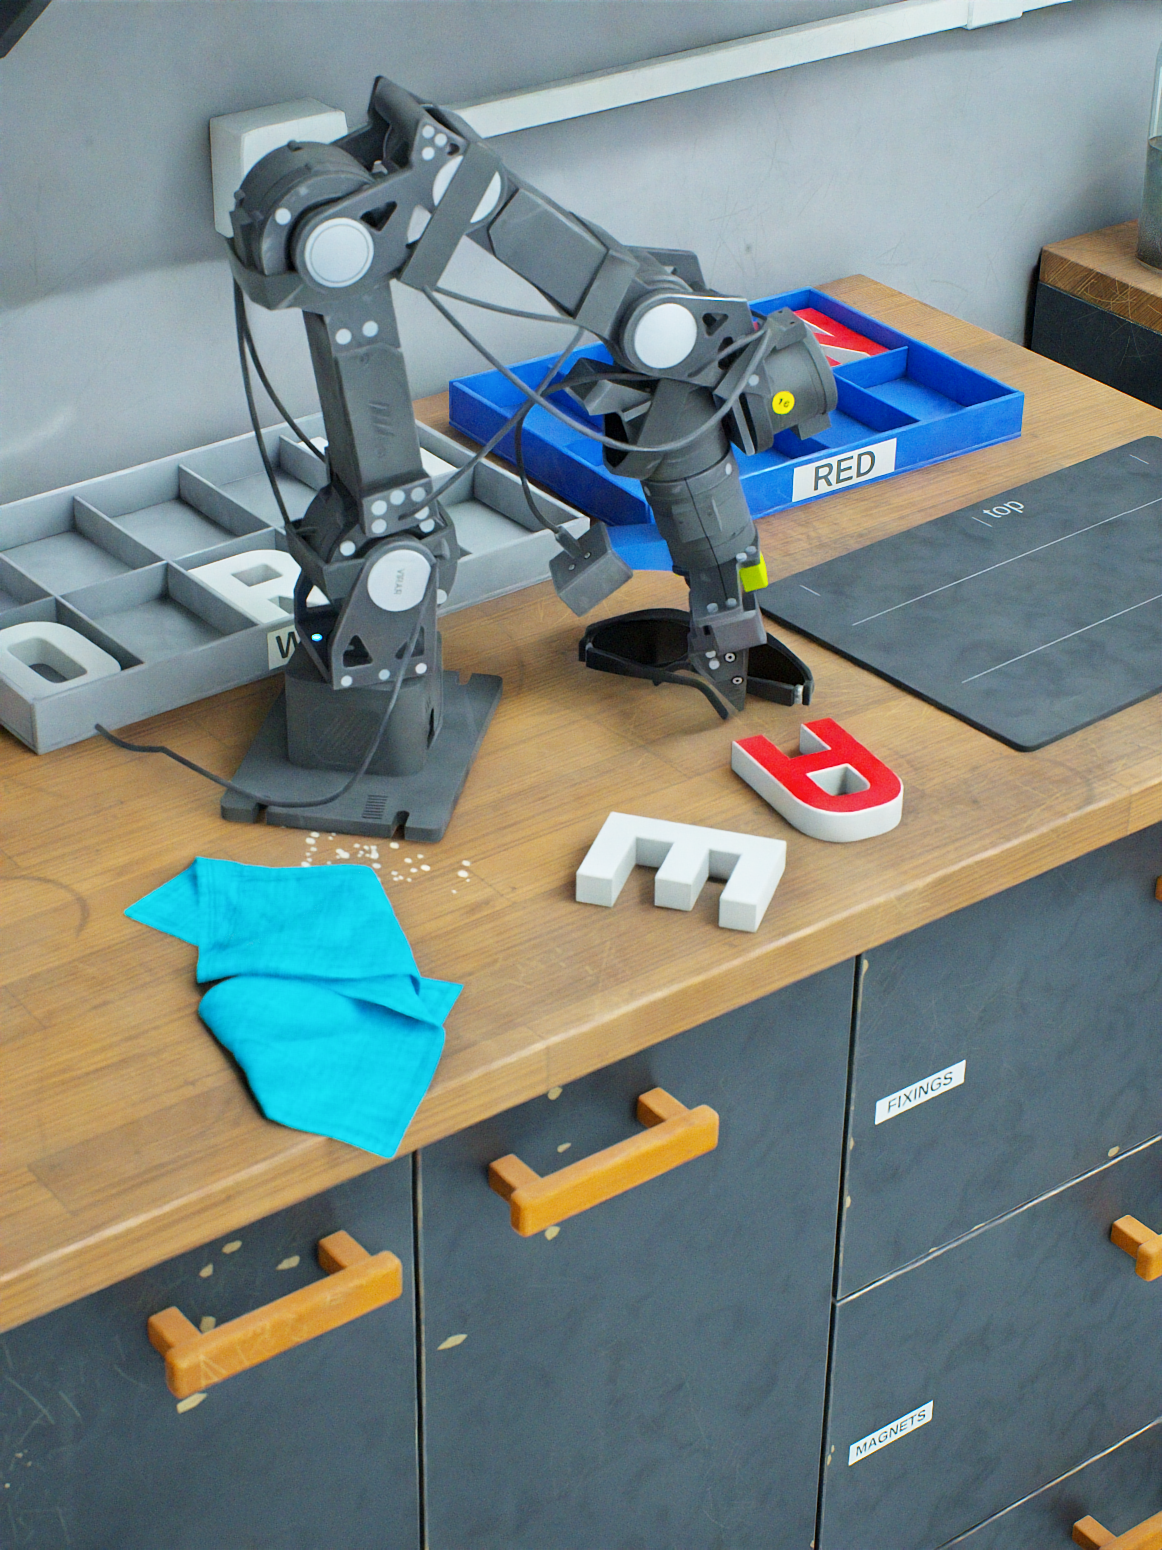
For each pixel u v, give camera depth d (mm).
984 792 1751
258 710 1823
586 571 1765
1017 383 2257
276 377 2148
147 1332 1475
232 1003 1535
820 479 2073
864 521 2054
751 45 2265
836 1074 1729
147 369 2078
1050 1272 1959
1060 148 2545
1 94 1923
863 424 2181
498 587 1949
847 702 1839
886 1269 1843
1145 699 1845
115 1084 1501
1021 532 2031
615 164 2256
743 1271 1754
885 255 2471
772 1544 1894
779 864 1658
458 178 1575
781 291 2416
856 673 1871
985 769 1773
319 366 1659
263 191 1580
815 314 2308
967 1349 1937
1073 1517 2114
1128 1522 2166
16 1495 1467
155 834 1701
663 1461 1785
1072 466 2121
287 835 1702
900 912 1668
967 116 2462
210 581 1917
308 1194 1474
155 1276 1462
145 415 2093
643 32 2220
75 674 1833
